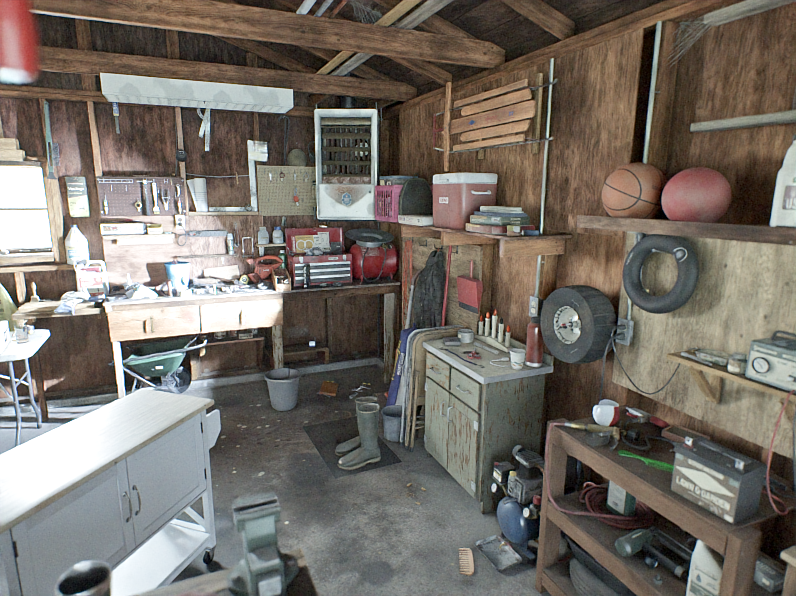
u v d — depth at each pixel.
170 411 2.111
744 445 1.878
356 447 3.293
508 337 2.925
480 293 3.216
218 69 3.488
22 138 3.696
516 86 2.517
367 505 2.781
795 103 1.506
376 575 2.271
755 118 1.592
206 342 4.200
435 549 2.440
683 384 1.980
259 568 1.048
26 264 3.848
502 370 2.624
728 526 1.398
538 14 2.397
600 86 2.250
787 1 1.527
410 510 2.739
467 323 3.443
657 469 1.686
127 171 4.005
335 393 4.265
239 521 1.114
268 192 4.381
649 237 2.003
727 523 1.411
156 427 1.967
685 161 2.008
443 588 2.199
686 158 2.004
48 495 1.523
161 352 4.146
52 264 3.855
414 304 3.893
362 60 3.381
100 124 3.873
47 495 1.523
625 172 1.891
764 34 1.711
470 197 2.883
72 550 1.633
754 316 1.714
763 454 1.734
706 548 1.509
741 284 1.746
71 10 2.137
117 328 3.577
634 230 1.808
